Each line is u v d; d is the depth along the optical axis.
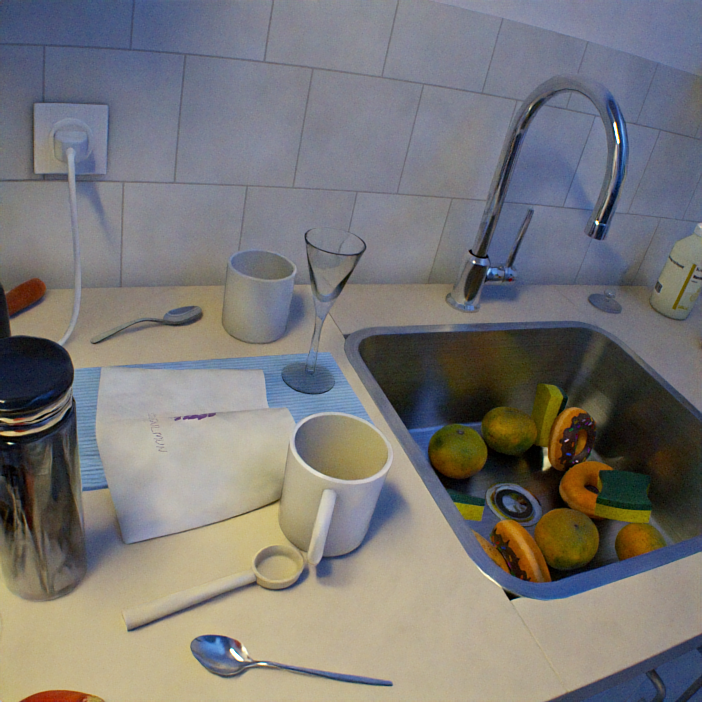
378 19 0.718
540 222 0.995
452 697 0.439
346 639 0.464
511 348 0.940
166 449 0.552
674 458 0.858
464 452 0.846
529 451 0.966
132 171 0.720
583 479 0.883
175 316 0.765
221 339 0.750
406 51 0.754
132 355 0.690
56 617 0.425
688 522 0.834
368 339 0.824
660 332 1.026
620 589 0.553
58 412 0.359
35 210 0.701
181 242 0.795
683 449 0.845
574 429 0.894
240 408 0.645
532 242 1.013
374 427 0.526
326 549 0.511
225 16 0.656
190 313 0.772
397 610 0.494
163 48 0.652
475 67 0.799
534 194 0.958
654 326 1.041
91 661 0.405
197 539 0.511
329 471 0.564
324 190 0.827
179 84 0.682
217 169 0.757
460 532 0.574
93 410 0.600
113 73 0.648
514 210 0.962
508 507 0.851
